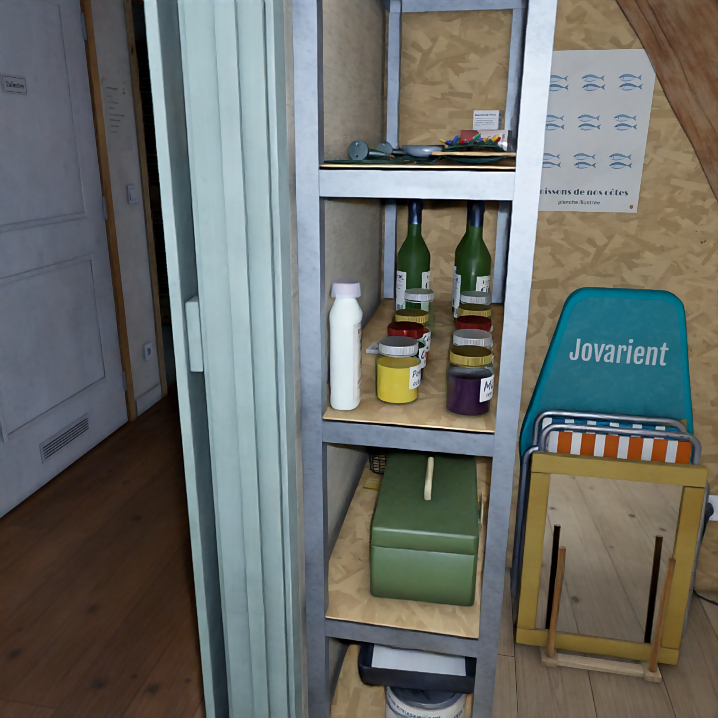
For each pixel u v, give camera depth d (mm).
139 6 4520
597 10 1613
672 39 1598
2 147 2295
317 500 1121
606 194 1738
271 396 965
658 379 1752
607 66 1645
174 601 1985
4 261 2340
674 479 1607
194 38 828
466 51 1697
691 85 1620
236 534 1055
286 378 969
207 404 1000
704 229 1720
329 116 1183
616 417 1789
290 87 942
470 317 1284
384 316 1709
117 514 2451
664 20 1589
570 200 1760
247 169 867
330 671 1543
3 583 2063
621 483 1643
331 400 1103
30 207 2456
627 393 1780
